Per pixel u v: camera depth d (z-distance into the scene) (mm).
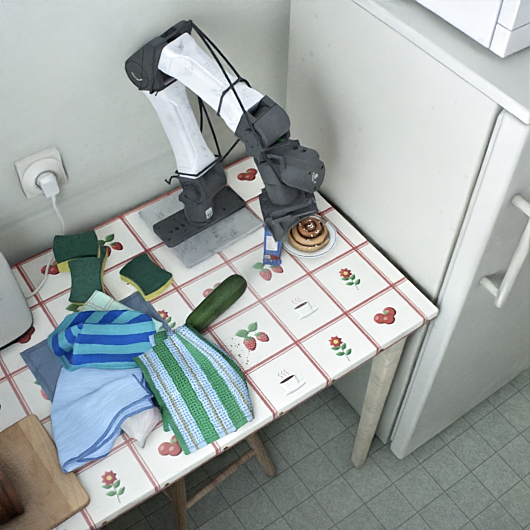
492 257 1323
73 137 1380
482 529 1892
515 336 1802
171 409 1267
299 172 1216
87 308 1387
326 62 1401
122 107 1403
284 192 1300
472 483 1973
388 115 1314
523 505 1934
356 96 1370
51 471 1188
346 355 1356
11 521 1133
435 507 1930
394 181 1393
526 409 2117
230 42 1454
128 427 1209
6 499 1095
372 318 1409
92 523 1151
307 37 1415
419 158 1295
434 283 1435
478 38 1107
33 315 1402
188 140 1370
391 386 1796
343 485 1966
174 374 1297
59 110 1319
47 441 1221
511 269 1273
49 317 1400
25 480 1177
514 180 1149
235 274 1405
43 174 1351
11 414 1269
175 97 1323
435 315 1434
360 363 1364
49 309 1412
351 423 2083
